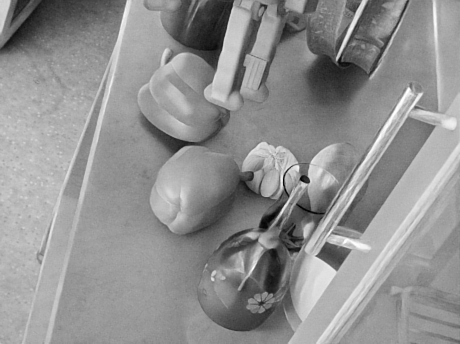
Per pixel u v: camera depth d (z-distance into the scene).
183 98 1.194
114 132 1.223
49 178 2.278
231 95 1.100
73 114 2.403
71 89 2.445
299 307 1.113
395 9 1.309
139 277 1.117
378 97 1.397
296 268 1.119
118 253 1.127
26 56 2.462
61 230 1.953
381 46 1.322
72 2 2.613
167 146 1.235
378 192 1.296
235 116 1.297
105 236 1.134
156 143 1.233
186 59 1.219
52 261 1.908
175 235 1.164
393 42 1.474
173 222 1.133
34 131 2.340
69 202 1.996
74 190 1.992
